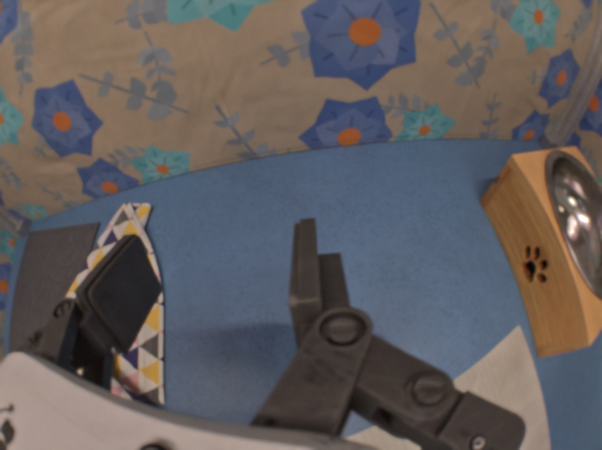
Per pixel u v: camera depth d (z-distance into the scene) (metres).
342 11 0.157
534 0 0.087
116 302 0.073
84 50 0.130
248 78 0.211
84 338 0.057
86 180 0.277
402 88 0.232
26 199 0.263
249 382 0.189
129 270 0.083
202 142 0.271
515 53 0.164
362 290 0.220
